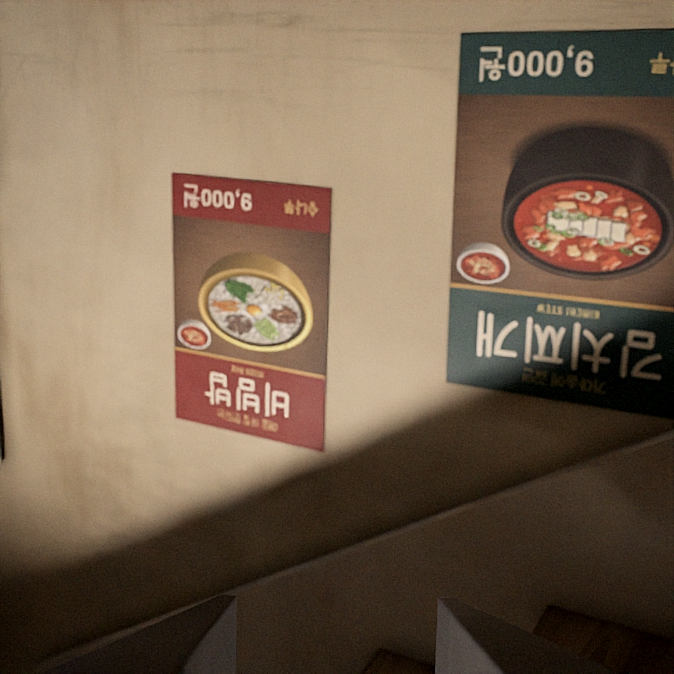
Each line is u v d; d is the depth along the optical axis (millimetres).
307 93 1736
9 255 2177
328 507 1926
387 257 1737
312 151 1758
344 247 1773
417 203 1685
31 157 2078
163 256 1974
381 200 1716
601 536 1621
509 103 1567
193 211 1909
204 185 1883
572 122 1528
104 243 2039
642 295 1539
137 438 2124
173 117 1883
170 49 1850
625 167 1506
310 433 1901
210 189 1878
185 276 1956
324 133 1738
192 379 2010
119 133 1954
